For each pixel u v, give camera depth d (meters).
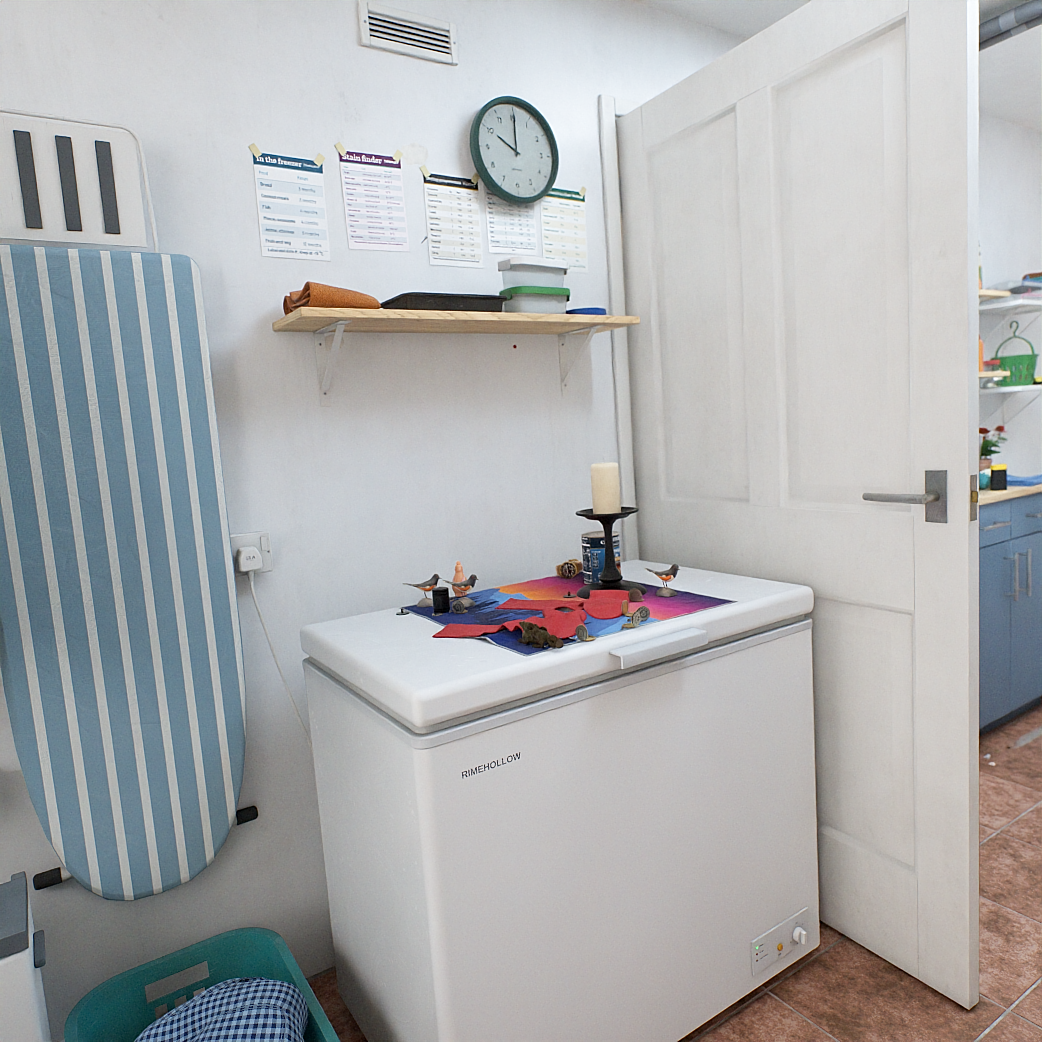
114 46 1.434
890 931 1.649
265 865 1.682
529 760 1.219
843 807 1.720
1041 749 2.617
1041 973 1.609
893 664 1.572
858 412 1.570
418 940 1.201
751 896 1.542
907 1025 1.499
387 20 1.708
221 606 1.518
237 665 1.543
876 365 1.523
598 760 1.298
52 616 1.360
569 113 2.004
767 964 1.577
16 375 1.306
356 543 1.753
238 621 1.540
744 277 1.775
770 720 1.541
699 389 1.945
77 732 1.395
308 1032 1.299
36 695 1.355
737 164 1.755
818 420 1.654
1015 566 2.638
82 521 1.376
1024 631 2.785
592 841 1.302
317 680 1.486
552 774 1.246
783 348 1.718
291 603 1.679
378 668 1.235
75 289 1.345
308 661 1.546
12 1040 1.176
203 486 1.483
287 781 1.698
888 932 1.654
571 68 1.999
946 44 1.334
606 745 1.306
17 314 1.301
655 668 1.356
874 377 1.530
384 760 1.229
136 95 1.458
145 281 1.404
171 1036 1.239
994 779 2.435
